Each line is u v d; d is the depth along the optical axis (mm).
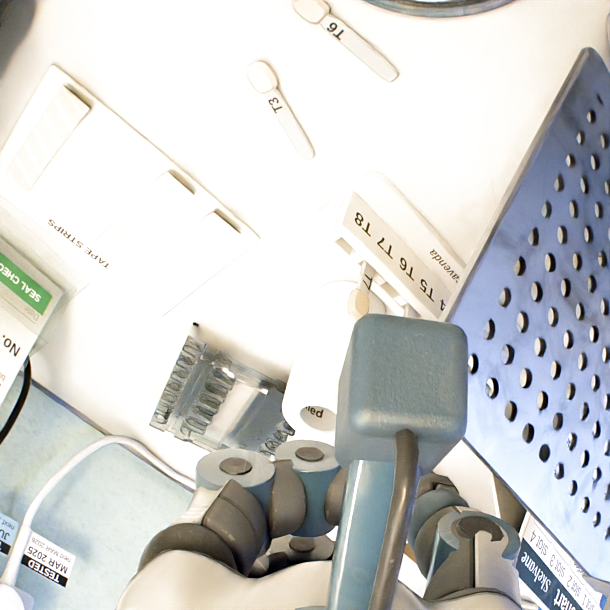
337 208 312
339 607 122
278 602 135
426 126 279
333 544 222
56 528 529
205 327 430
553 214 193
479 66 248
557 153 190
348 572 119
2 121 297
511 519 399
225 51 258
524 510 433
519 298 188
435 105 269
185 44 256
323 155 302
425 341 98
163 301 408
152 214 344
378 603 99
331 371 344
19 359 393
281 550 215
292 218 340
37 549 472
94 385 516
